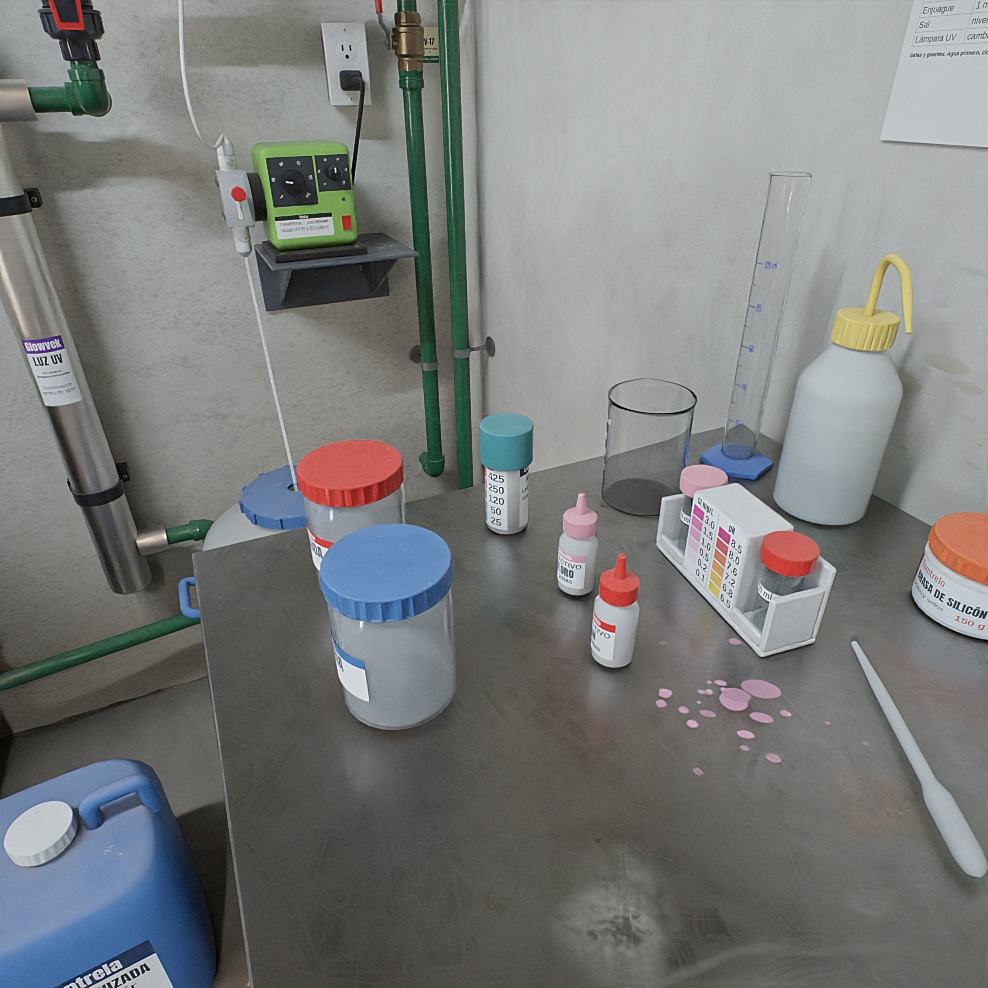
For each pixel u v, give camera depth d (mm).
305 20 1110
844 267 600
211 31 1067
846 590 488
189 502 1403
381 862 322
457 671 426
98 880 875
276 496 1195
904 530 552
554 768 365
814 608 424
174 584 1474
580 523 456
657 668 426
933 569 451
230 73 1102
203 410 1330
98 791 919
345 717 396
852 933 293
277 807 347
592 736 382
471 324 1416
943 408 548
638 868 318
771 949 288
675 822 337
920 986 275
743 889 309
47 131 1041
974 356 517
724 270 732
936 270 529
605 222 909
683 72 722
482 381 1431
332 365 1395
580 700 405
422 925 298
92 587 1401
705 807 344
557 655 437
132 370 1244
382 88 1201
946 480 559
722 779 358
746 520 440
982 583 425
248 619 470
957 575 437
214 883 1199
